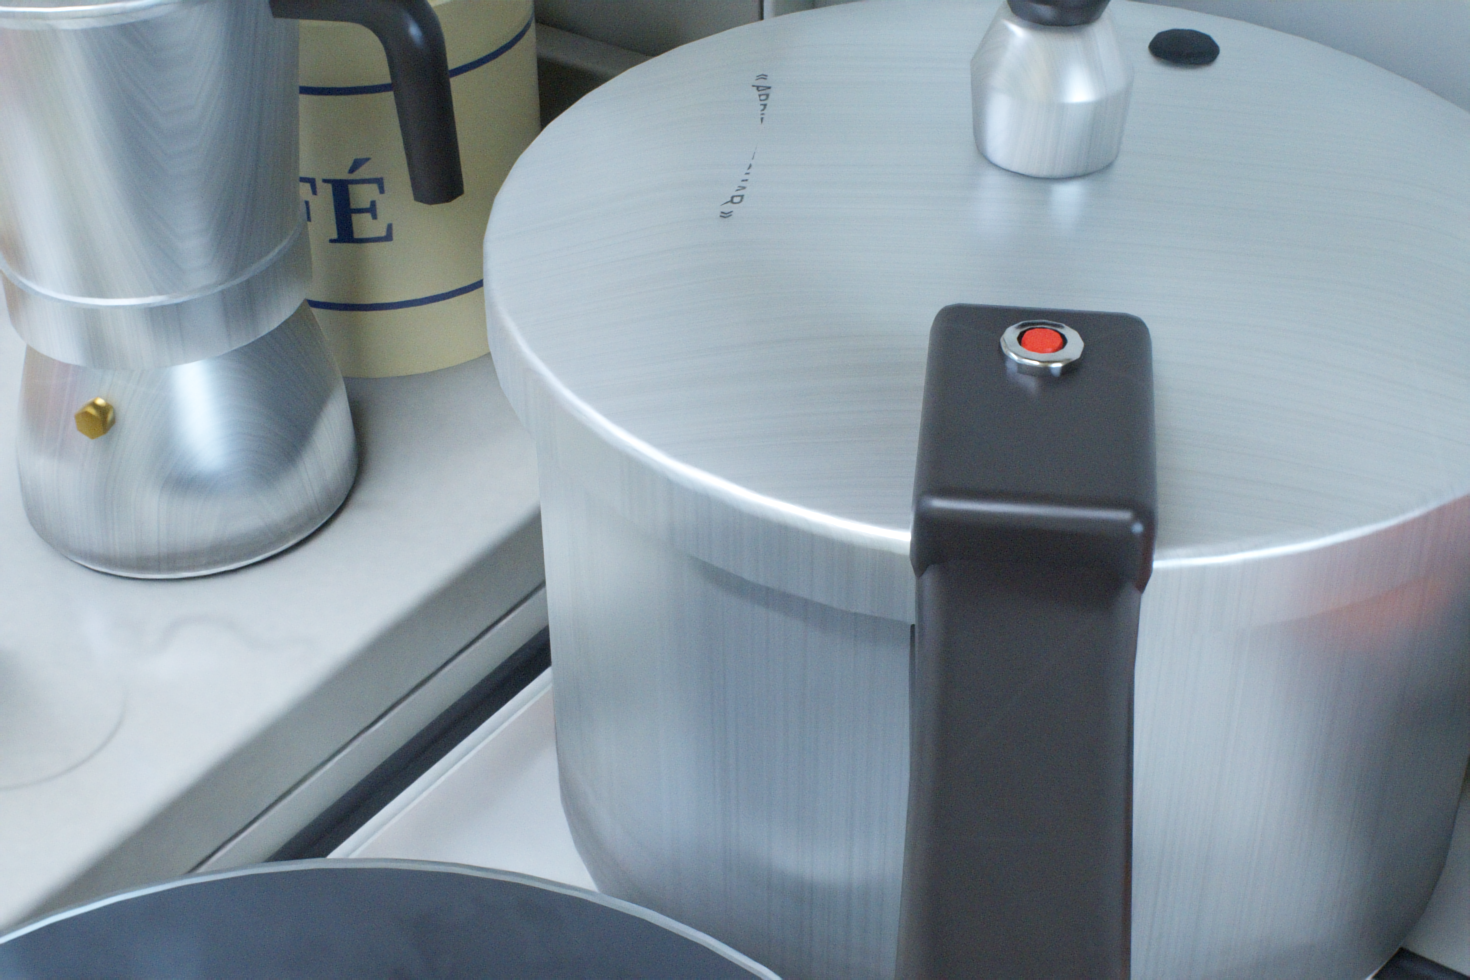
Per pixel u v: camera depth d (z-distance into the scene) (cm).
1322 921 48.7
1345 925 49.3
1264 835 46.0
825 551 41.4
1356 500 41.2
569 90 78.4
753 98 51.1
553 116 79.4
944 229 46.1
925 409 40.7
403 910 50.0
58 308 61.1
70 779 58.8
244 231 61.1
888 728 44.3
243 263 61.6
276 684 61.7
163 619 64.0
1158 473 41.2
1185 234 45.9
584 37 79.2
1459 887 61.0
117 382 62.5
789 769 46.0
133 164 58.1
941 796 34.3
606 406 43.9
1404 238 46.1
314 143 69.0
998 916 32.3
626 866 52.0
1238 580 40.7
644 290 45.8
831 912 47.7
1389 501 41.2
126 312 60.7
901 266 45.1
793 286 44.8
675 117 50.9
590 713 50.9
